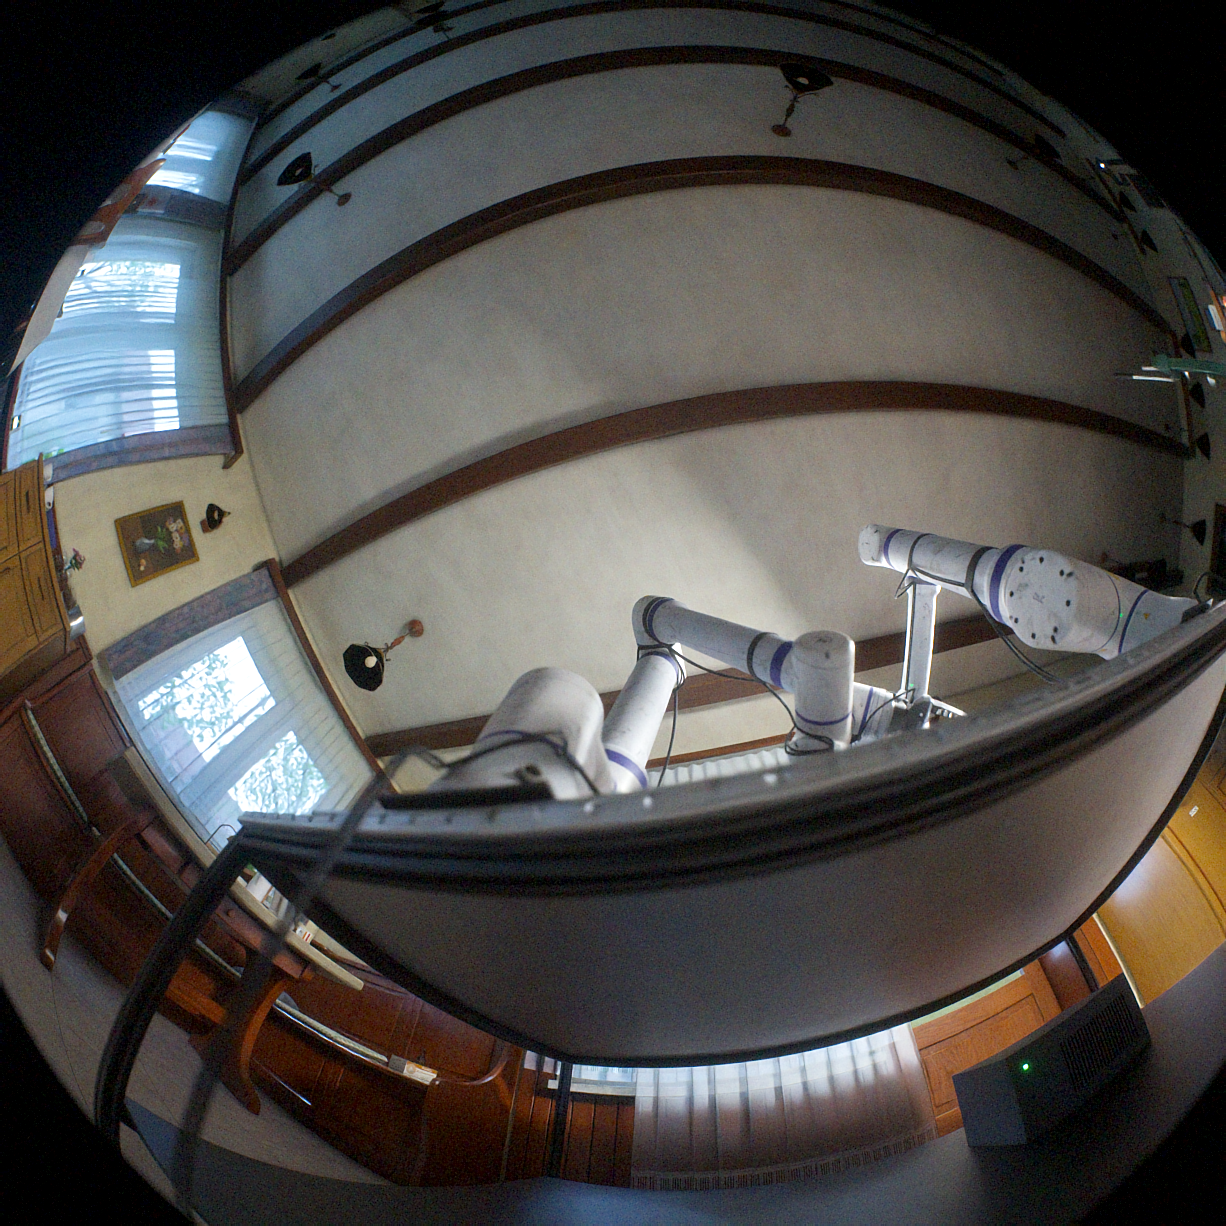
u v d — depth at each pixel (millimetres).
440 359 1581
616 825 241
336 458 1821
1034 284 828
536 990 449
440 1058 1029
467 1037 1140
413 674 2548
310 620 2372
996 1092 206
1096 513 1567
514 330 1523
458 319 1467
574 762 414
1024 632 414
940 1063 739
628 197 1089
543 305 1455
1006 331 1141
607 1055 811
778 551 2061
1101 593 297
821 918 307
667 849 229
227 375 1196
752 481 1890
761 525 2000
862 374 1529
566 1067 818
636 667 985
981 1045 701
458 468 1897
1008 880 309
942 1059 751
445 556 2145
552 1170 479
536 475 1922
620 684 2505
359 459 1838
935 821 194
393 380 1617
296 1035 738
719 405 1599
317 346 1424
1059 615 340
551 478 1930
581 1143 723
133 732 917
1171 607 197
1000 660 2269
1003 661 2270
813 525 1975
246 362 1352
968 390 1344
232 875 267
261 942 709
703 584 2178
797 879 270
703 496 1947
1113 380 936
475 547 2118
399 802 311
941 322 1254
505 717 443
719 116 652
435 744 2661
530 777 326
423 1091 657
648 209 1134
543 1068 921
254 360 1363
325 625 2388
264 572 1849
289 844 292
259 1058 562
